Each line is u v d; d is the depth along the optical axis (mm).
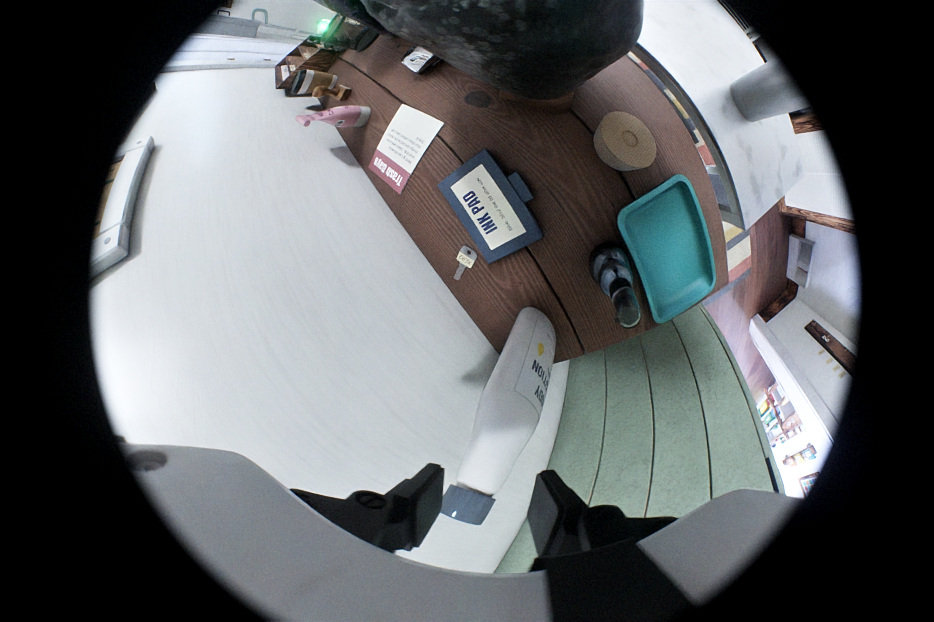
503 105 142
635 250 150
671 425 166
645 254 158
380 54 101
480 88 134
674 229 125
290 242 144
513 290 258
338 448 111
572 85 57
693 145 55
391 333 211
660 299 168
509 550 117
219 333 53
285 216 140
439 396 221
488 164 174
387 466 134
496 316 290
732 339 463
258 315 99
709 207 80
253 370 78
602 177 147
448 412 220
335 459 102
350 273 197
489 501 89
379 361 187
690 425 125
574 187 167
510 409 145
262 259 112
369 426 147
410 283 257
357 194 234
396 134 198
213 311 50
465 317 308
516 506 200
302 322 138
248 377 70
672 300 156
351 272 198
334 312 169
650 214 135
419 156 208
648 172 115
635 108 76
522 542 129
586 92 94
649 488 97
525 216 189
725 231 342
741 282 329
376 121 194
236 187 69
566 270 216
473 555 91
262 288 108
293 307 134
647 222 141
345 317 177
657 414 215
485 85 130
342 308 177
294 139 143
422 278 275
